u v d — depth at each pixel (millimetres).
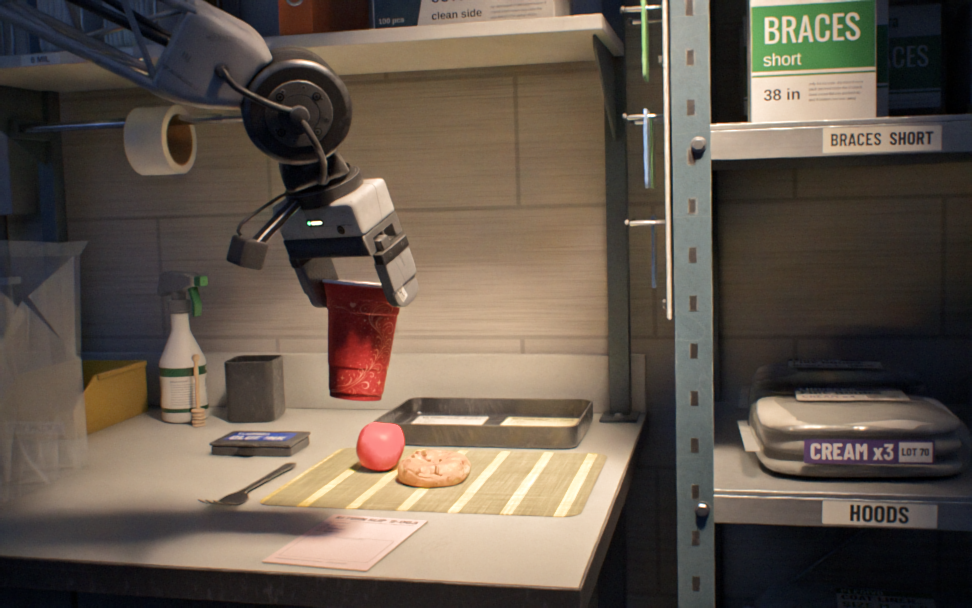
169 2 820
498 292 1637
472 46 1372
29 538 1059
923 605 1337
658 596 1629
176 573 966
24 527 1097
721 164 1523
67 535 1066
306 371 1696
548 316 1623
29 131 1636
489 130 1615
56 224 1733
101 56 822
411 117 1639
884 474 1099
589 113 1579
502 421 1543
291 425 1576
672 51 1059
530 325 1631
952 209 1481
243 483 1252
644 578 1631
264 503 1160
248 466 1333
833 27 1082
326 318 1703
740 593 1601
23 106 1671
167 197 1744
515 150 1609
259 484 1229
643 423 1522
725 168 1522
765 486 1103
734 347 1566
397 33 1313
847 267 1520
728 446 1283
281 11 1348
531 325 1630
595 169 1585
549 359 1607
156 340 1774
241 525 1086
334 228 924
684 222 1073
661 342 1589
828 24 1083
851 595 1379
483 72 1608
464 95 1618
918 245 1496
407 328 1675
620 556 1554
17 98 1657
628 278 1546
